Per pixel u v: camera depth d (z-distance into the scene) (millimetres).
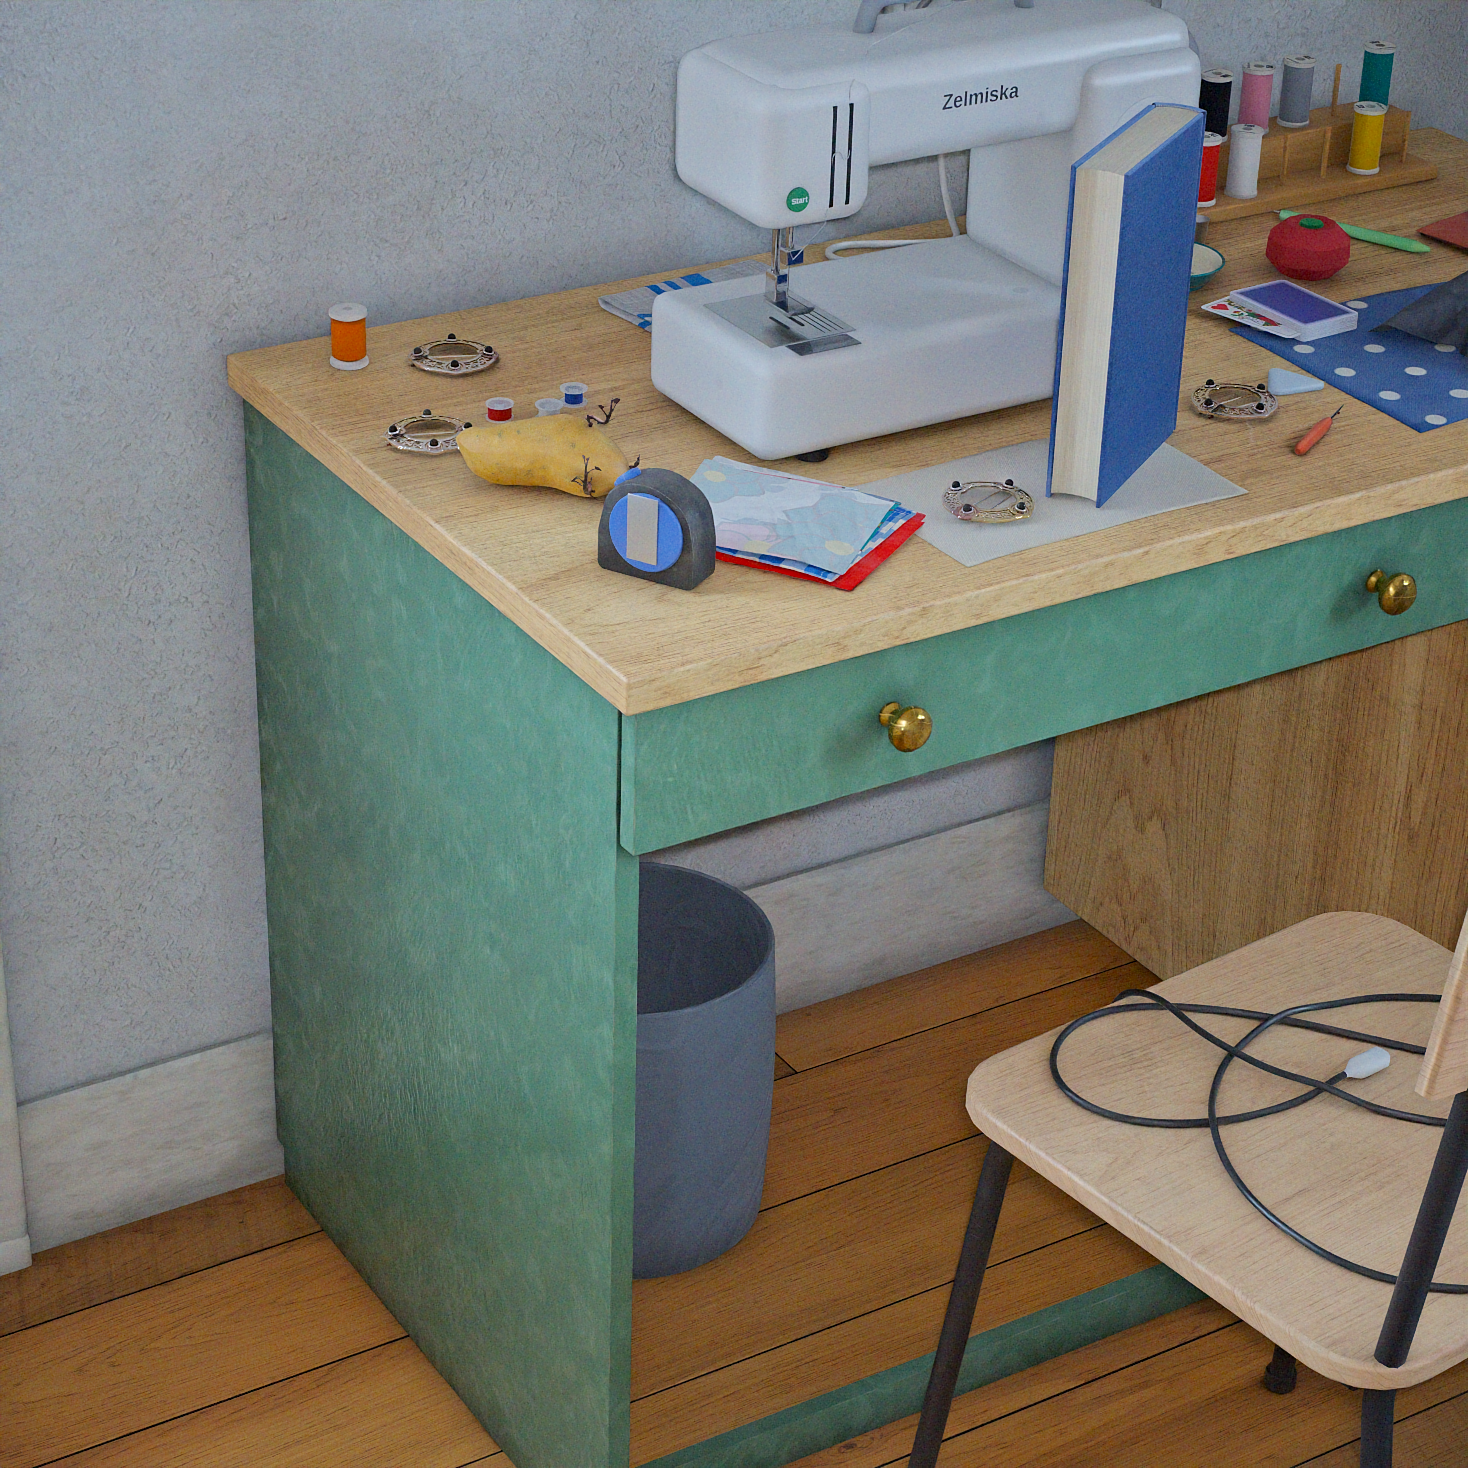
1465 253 2696
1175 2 2793
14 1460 2471
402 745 2344
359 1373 2571
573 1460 2377
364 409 2345
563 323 2502
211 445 2475
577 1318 2311
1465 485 2322
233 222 2406
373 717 2378
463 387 2386
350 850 2476
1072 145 2315
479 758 2234
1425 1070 1778
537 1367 2395
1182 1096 2138
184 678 2550
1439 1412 2567
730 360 2262
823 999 3055
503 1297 2420
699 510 2089
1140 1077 2156
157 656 2529
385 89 2427
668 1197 2638
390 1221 2585
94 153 2325
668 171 2591
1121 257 2144
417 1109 2481
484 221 2520
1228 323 2542
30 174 2306
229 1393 2545
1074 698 2220
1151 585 2214
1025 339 2337
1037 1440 2525
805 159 2187
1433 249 2702
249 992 2713
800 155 2183
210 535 2508
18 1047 2613
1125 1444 2524
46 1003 2610
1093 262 2162
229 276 2423
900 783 3010
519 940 2247
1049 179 2347
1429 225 2733
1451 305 2493
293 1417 2523
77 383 2394
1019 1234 2752
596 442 2197
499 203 2520
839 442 2288
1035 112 2280
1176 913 2955
